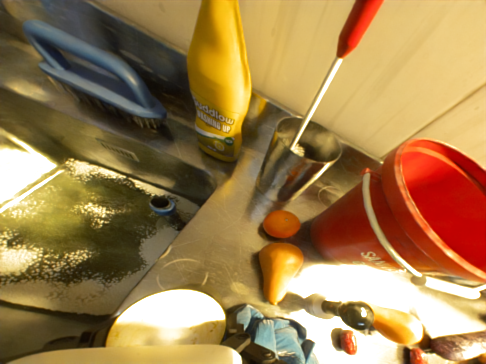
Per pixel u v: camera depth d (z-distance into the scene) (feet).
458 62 0.560
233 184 0.969
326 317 0.840
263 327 0.606
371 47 0.580
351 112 0.784
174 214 1.151
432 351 1.004
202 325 0.418
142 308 0.389
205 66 0.563
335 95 0.738
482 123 0.694
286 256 0.685
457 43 0.525
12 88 0.754
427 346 1.047
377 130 0.828
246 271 0.830
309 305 0.865
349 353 0.805
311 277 0.938
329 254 0.907
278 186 0.863
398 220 0.464
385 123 0.790
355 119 0.808
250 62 0.708
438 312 1.177
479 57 0.539
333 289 0.959
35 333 0.698
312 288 0.918
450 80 0.603
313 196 1.147
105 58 0.655
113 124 0.852
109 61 0.659
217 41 0.502
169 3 0.609
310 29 0.578
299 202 1.088
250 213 0.944
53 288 0.922
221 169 0.976
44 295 0.899
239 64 0.553
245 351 0.326
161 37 0.698
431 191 0.853
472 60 0.548
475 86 0.601
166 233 1.196
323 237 0.877
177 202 1.300
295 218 0.847
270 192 0.941
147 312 0.390
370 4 0.368
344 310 0.662
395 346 0.971
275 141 0.663
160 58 0.748
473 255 0.705
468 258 0.705
